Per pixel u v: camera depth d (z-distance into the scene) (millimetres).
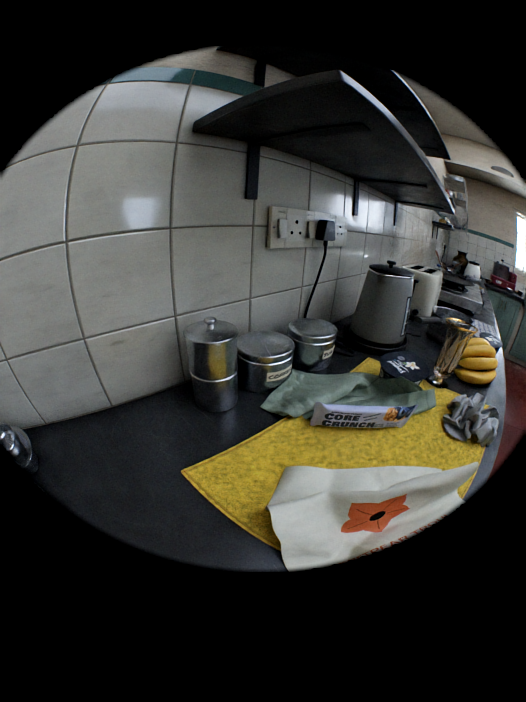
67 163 175
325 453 282
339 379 420
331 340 470
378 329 541
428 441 268
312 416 341
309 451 287
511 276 1604
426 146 579
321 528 140
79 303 265
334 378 433
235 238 401
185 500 195
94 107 141
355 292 770
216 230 372
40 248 202
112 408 337
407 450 261
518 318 1517
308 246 518
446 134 1684
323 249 575
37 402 233
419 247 1246
